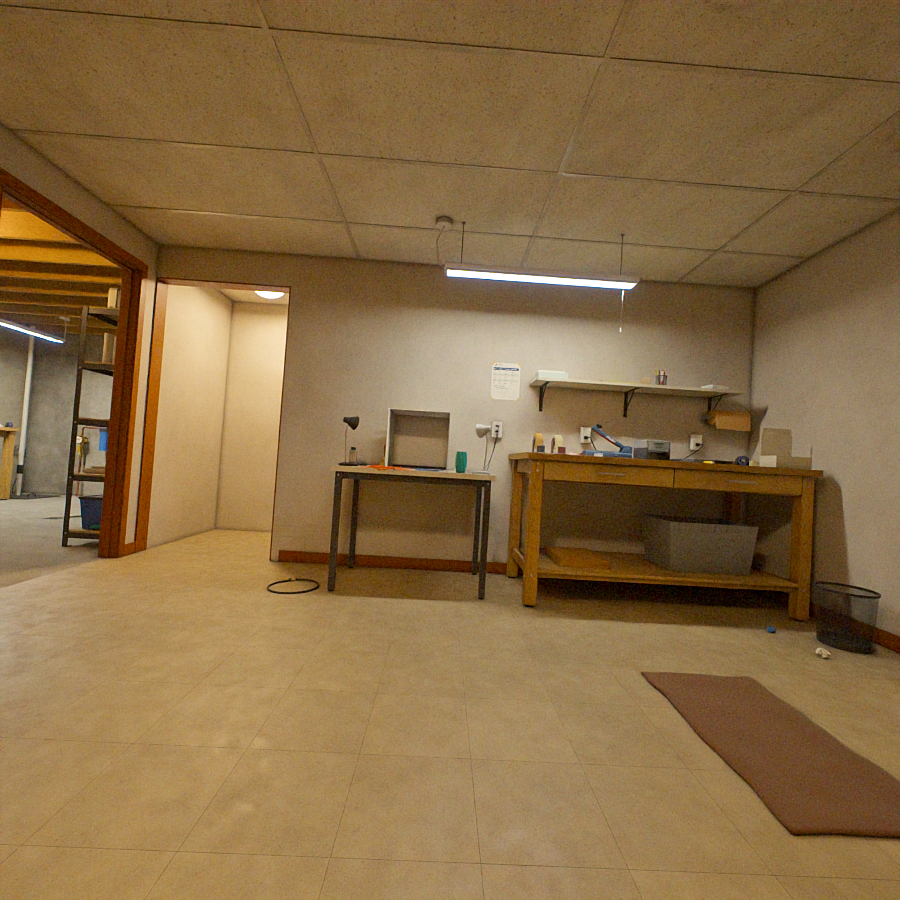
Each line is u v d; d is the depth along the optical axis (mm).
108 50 1629
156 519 3354
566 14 1398
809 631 2355
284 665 1618
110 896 759
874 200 2200
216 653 1679
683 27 1415
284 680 1512
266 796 1000
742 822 1011
